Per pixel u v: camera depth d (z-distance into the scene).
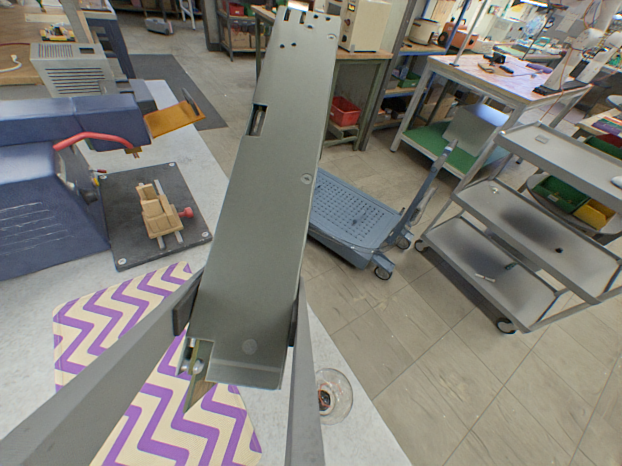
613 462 1.094
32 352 0.343
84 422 0.050
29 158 0.344
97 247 0.444
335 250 1.521
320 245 1.645
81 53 0.754
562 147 1.169
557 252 1.202
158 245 0.471
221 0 3.513
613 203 0.885
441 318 1.429
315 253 1.595
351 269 1.557
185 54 3.599
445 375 1.225
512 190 1.496
